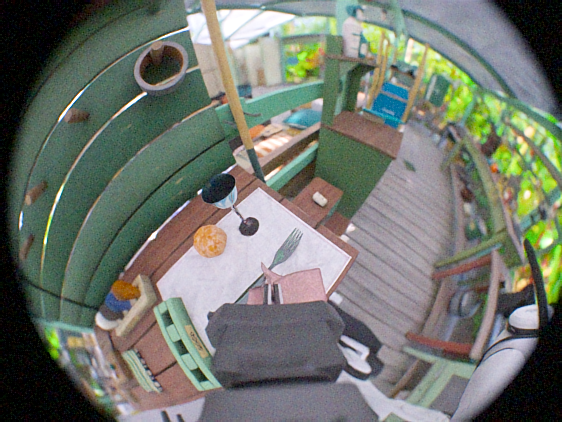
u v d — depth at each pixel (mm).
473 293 301
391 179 1442
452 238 920
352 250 245
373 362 334
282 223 286
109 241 152
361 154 622
